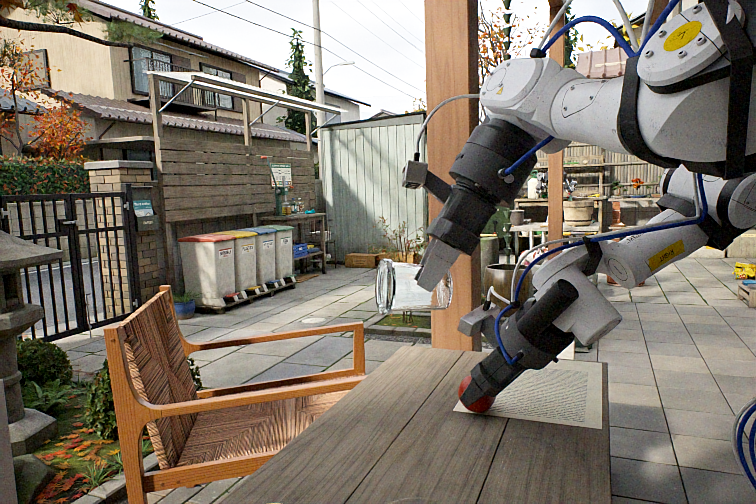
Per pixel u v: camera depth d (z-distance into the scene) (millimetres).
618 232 751
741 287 4982
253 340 2107
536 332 776
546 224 5247
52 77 15912
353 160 7839
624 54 11034
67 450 2432
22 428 2437
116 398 1451
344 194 7960
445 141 1299
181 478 1516
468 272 1319
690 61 407
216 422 1843
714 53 399
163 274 5430
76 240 4317
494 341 887
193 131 16351
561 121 580
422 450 819
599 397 991
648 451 2299
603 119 511
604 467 754
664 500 1951
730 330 4023
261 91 5793
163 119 14848
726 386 2972
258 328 4559
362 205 7877
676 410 2691
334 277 6985
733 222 754
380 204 7761
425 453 809
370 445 840
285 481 746
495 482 725
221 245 5135
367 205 7848
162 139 5096
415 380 1111
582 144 8484
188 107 16971
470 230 656
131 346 1516
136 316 1619
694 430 2475
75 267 4313
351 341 4077
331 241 8137
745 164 459
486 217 656
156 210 5331
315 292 6031
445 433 872
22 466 2089
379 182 7724
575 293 742
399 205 7667
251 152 6389
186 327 4678
